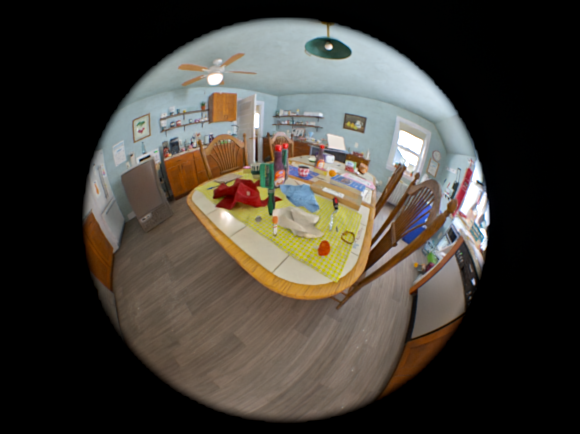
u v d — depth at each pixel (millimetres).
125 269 657
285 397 243
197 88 1282
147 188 1048
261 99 2656
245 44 391
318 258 375
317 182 790
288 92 2486
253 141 2499
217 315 731
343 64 724
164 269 911
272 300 907
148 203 1130
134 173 776
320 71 1110
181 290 808
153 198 1187
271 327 727
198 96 1448
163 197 1367
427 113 710
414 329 402
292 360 519
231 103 1949
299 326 743
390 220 660
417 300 623
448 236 793
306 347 604
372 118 1898
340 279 318
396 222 541
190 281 905
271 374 416
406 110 1194
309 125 2808
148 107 708
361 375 318
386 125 1772
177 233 1344
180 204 1892
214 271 1045
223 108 1896
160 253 1045
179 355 333
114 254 683
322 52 373
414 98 621
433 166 1368
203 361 383
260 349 576
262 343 617
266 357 529
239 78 1405
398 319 643
